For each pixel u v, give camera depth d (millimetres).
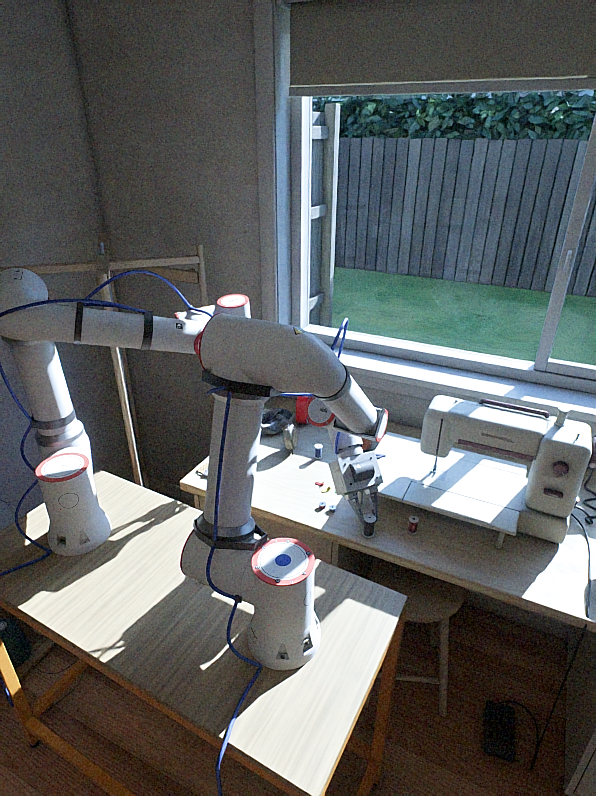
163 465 2540
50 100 1734
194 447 2379
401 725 1614
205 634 1035
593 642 1461
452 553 1255
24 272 1127
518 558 1242
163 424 2408
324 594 1126
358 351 1884
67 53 1754
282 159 1652
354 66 1452
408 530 1320
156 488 2627
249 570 932
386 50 1400
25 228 1751
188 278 1774
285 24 1503
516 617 1948
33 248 1794
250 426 916
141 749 1548
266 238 1737
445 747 1557
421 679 1595
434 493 1340
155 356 2238
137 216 1959
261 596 916
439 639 1535
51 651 1837
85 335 1046
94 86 1801
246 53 1522
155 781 1472
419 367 1759
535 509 1274
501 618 1970
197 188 1790
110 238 2066
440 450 1337
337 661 984
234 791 1450
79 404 2133
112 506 1386
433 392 1705
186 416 2313
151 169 1841
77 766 1388
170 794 1443
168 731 1594
